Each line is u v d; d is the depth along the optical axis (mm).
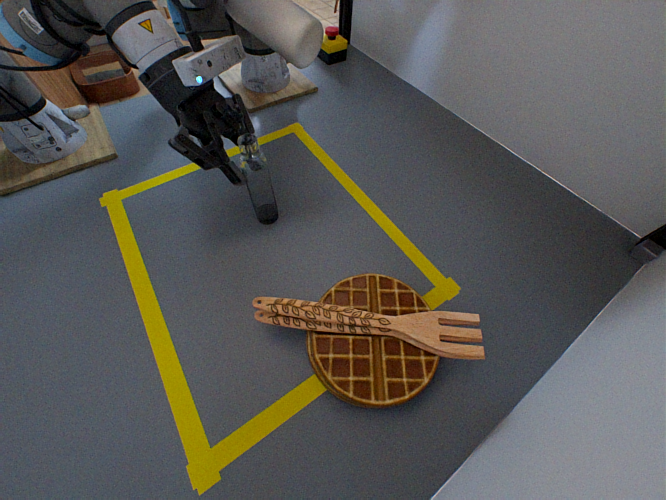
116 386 363
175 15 580
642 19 409
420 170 609
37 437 332
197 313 420
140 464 321
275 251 484
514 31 543
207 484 314
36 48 324
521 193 582
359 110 725
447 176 602
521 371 391
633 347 289
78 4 296
